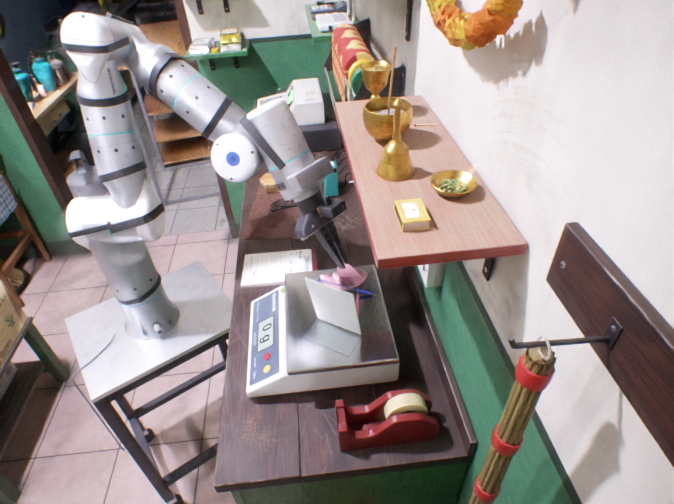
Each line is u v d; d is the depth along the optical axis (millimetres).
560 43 445
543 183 505
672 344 326
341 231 1421
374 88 833
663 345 332
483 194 638
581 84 419
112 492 1668
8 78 2170
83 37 883
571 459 504
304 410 942
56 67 2719
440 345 992
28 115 2305
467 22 539
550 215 497
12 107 2209
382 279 1240
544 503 581
